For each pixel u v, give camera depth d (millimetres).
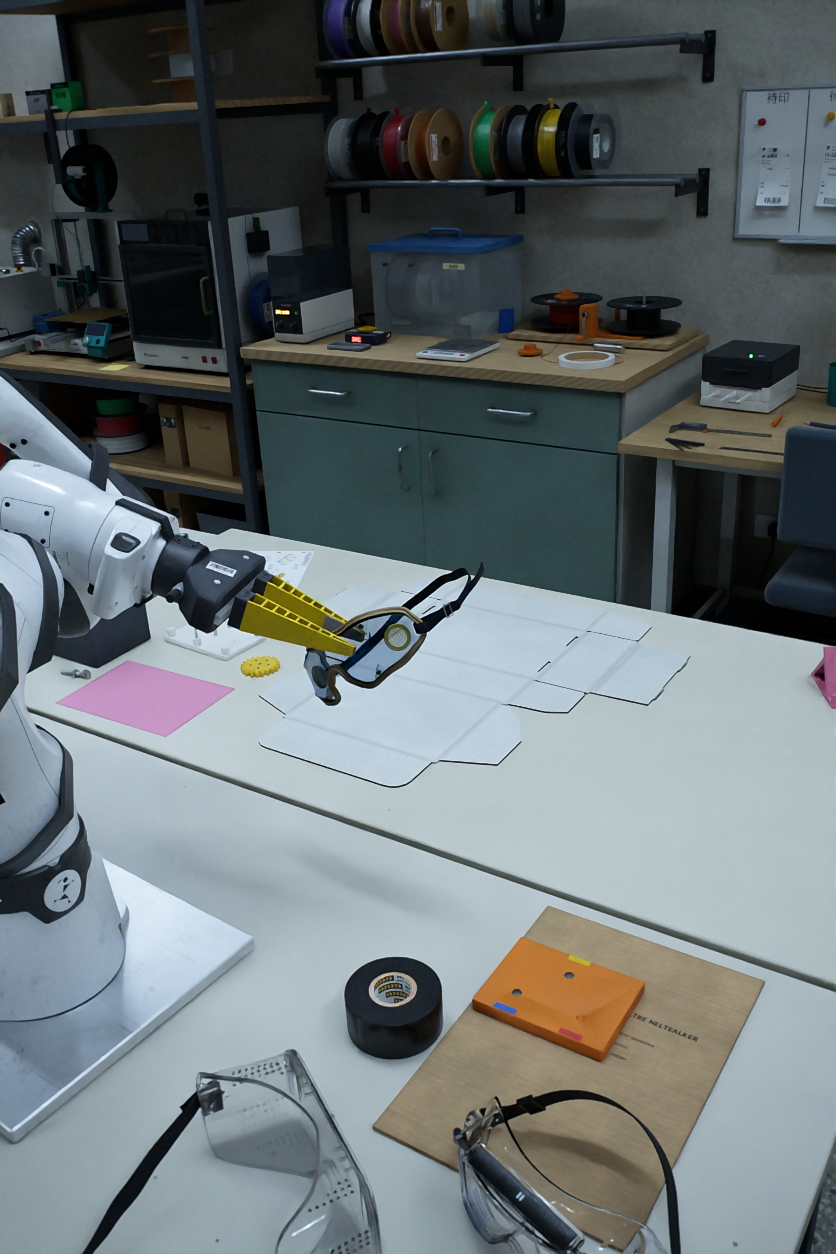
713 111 2862
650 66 2903
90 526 998
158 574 1007
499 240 3140
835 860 1115
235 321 3237
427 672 1521
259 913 1091
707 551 3352
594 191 3116
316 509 3352
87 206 3831
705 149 2910
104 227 4182
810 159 2772
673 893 1084
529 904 1081
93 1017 955
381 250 3205
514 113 2989
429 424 3011
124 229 3431
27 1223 791
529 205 3236
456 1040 924
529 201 3232
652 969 986
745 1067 886
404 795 1262
